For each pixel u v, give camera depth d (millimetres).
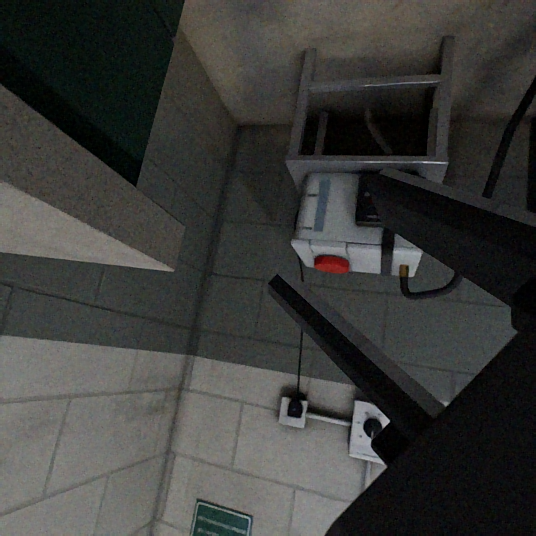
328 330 90
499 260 85
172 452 1357
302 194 1133
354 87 1112
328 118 1483
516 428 52
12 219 190
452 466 53
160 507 1317
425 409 69
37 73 191
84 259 272
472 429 54
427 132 1357
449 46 1049
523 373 54
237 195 1562
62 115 207
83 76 218
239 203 1550
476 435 53
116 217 199
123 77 249
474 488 50
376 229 1019
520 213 80
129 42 251
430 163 977
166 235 245
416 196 99
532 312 77
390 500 54
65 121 209
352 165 1053
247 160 1594
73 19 208
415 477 54
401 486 55
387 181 108
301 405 1237
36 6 188
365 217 998
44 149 155
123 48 247
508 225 80
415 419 69
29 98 188
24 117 145
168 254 249
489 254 86
